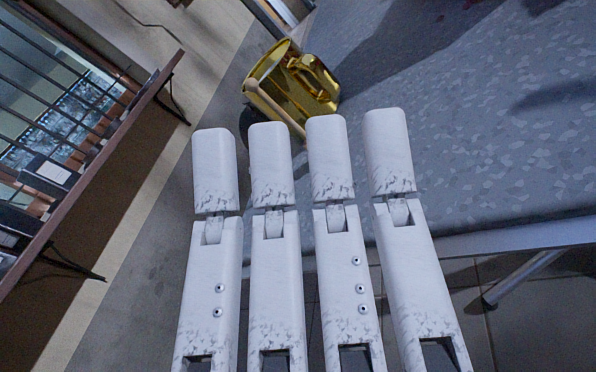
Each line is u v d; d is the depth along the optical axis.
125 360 1.248
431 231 0.188
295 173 0.339
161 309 1.411
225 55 2.321
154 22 1.918
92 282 1.252
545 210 0.150
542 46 0.201
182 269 1.544
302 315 0.081
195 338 0.078
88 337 1.184
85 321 1.195
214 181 0.098
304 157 0.345
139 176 1.536
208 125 1.972
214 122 2.019
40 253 1.107
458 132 0.211
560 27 0.200
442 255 0.182
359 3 0.496
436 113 0.236
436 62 0.271
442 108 0.235
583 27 0.188
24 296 1.090
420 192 0.206
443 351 0.074
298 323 0.079
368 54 0.373
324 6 0.637
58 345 1.116
